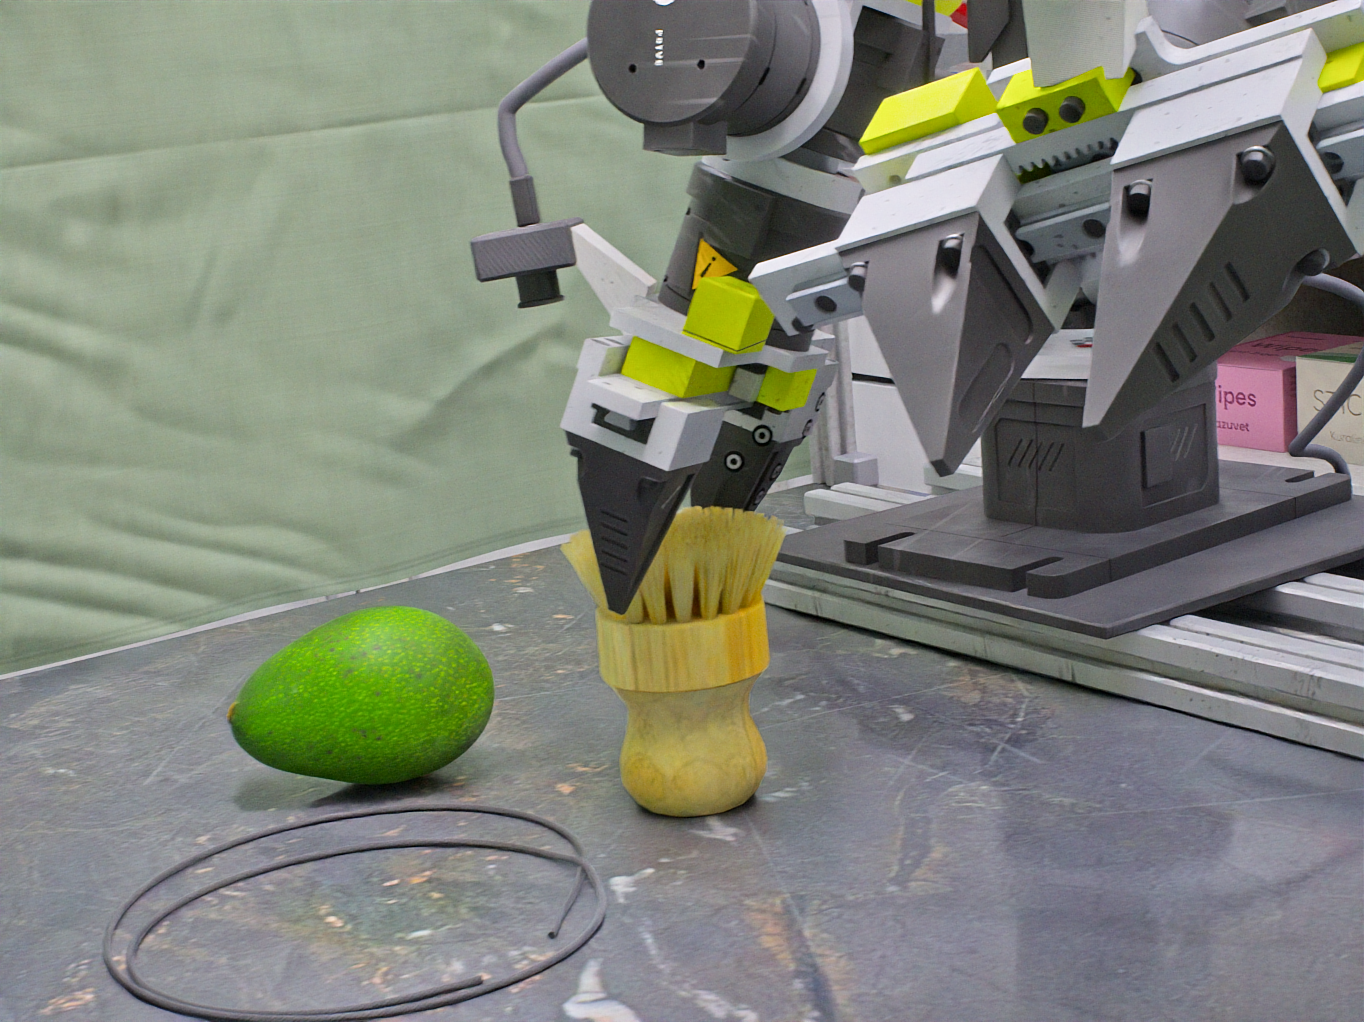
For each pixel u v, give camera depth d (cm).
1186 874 80.2
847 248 59.6
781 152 80.7
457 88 127.8
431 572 256.3
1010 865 82.2
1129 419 52.0
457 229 128.9
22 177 113.9
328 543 125.9
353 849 88.6
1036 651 102.3
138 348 118.6
